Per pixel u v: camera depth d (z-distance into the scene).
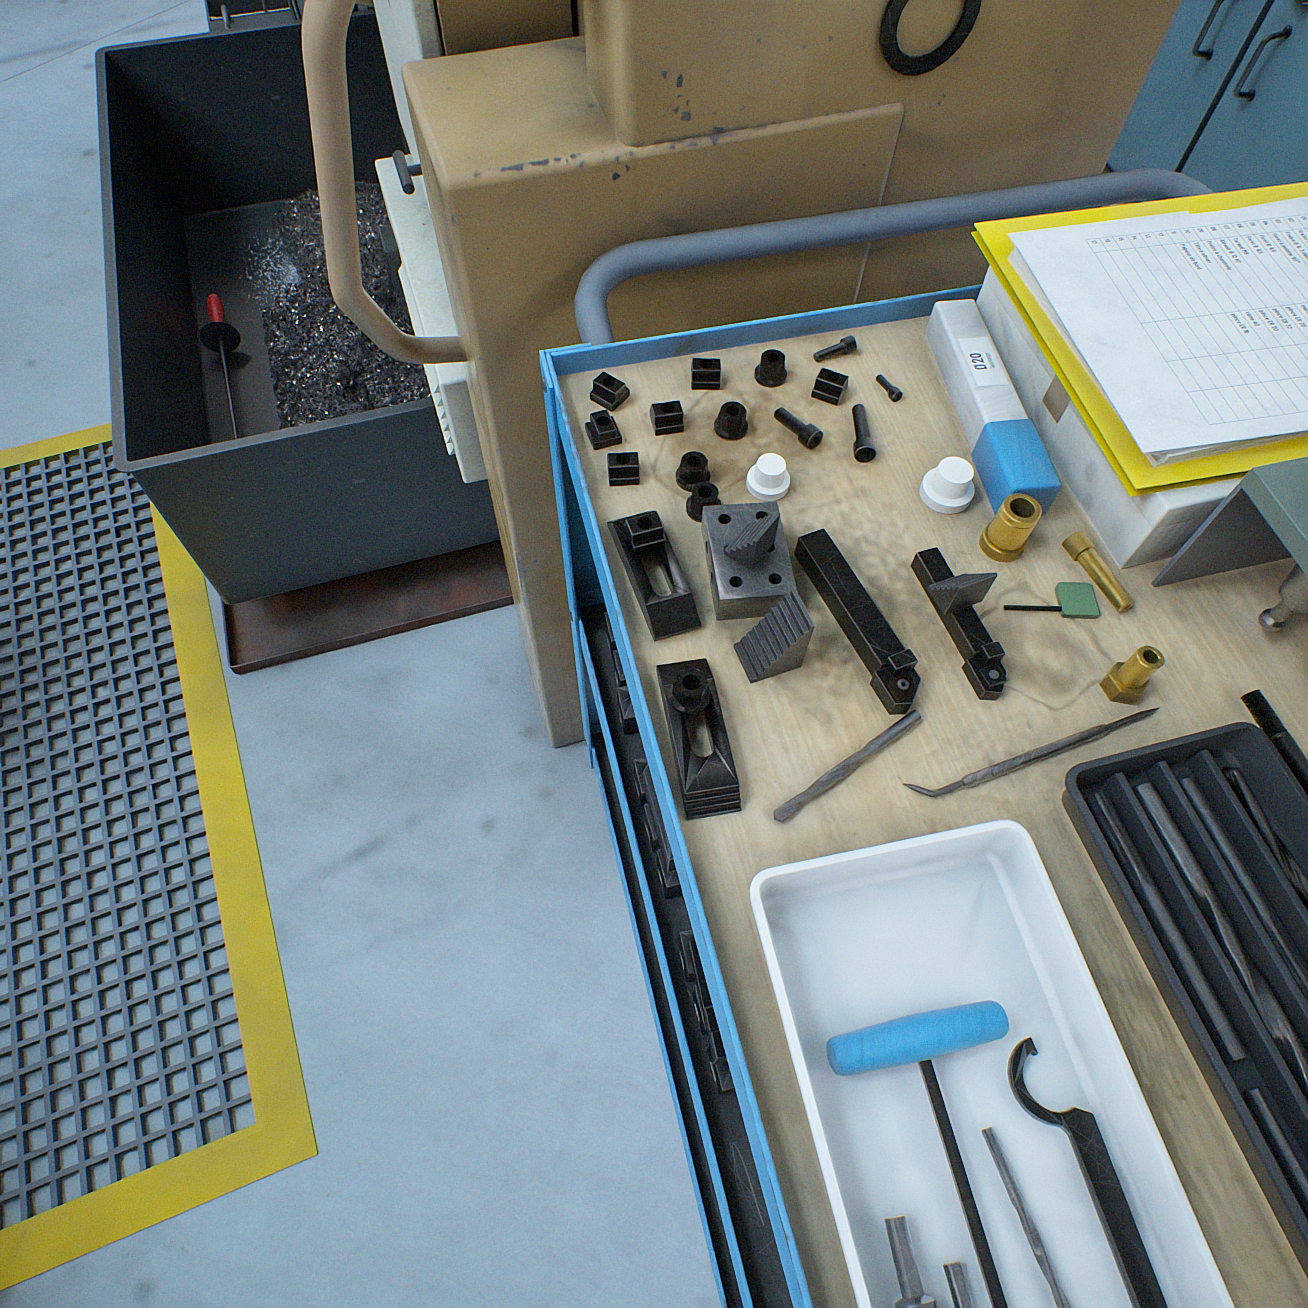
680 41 0.630
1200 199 0.694
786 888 0.485
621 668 0.891
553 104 0.710
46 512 1.754
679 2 0.609
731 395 0.682
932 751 0.540
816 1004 0.465
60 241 2.174
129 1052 1.284
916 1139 0.436
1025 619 0.588
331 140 0.610
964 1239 0.416
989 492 0.630
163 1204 1.201
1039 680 0.565
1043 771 0.535
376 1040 1.312
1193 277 0.627
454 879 1.431
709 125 0.689
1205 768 0.520
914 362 0.704
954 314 0.684
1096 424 0.576
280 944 1.376
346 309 0.748
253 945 1.365
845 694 0.558
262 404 1.782
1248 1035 0.453
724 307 0.839
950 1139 0.423
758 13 0.631
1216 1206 0.427
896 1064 0.434
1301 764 0.529
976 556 0.612
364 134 2.034
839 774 0.525
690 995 0.777
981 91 0.739
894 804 0.523
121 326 1.388
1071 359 0.604
